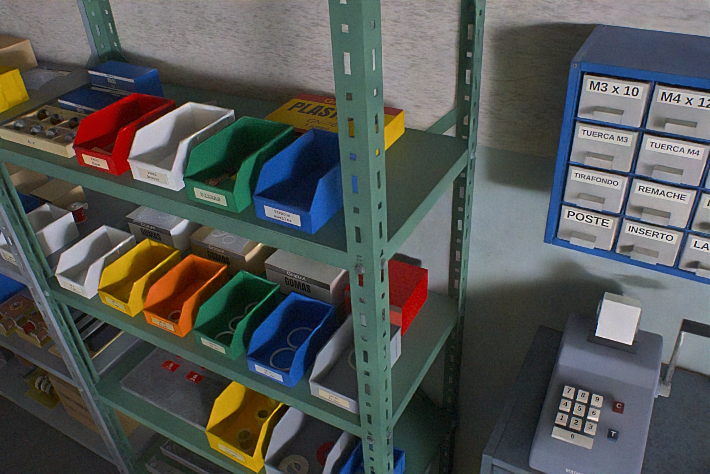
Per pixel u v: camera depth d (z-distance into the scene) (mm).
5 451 2060
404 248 1296
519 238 1134
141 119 1037
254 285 1293
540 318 1213
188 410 1531
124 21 1349
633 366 954
